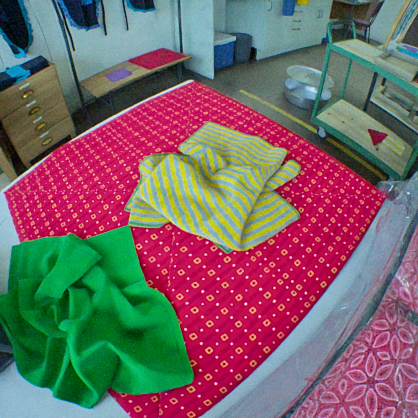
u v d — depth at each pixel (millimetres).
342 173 461
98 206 418
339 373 158
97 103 2212
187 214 382
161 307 319
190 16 2040
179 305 329
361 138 1696
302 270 354
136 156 484
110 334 301
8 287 327
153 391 252
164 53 2196
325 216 406
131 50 2180
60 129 1774
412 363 140
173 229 394
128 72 1970
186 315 321
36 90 1416
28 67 1309
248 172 402
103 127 540
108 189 439
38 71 1355
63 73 1844
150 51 2258
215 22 2577
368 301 323
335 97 2336
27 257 358
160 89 2331
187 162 469
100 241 380
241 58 2673
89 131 538
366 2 3373
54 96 1559
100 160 480
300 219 404
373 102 1876
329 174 459
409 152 1655
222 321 317
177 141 506
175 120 547
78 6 1476
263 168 413
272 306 327
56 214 409
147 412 245
